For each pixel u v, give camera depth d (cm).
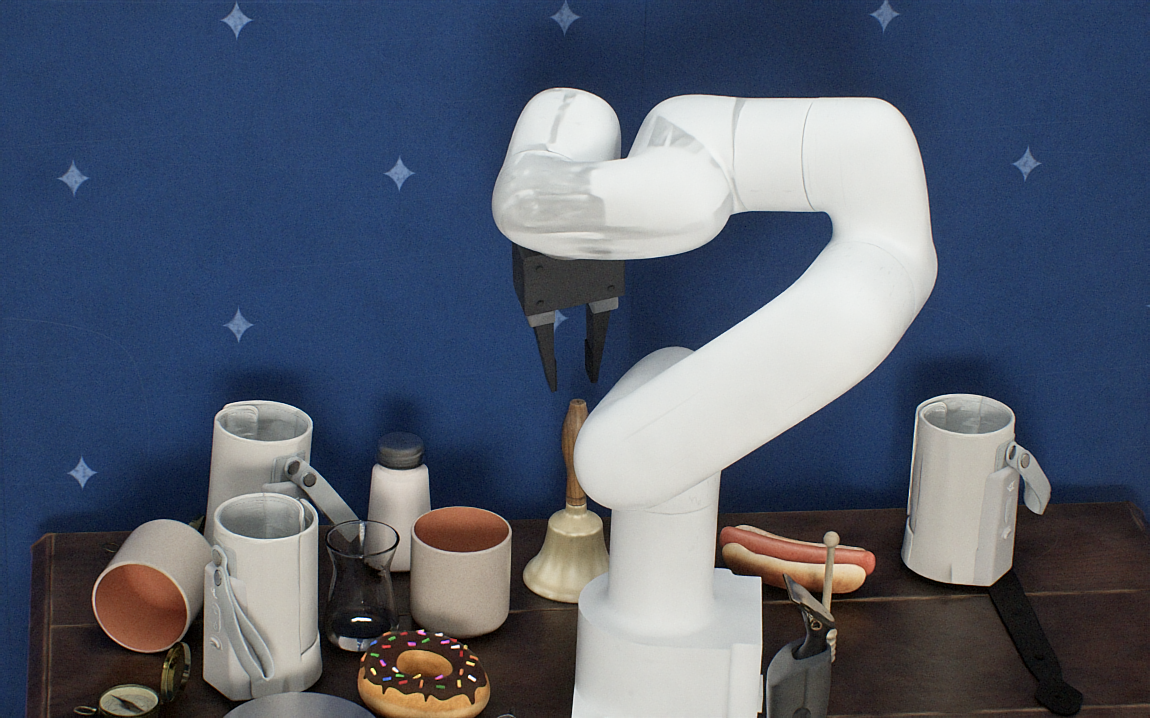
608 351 278.4
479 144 269.0
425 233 271.7
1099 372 285.5
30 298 269.5
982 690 255.1
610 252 231.7
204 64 263.1
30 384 272.8
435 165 269.3
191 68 263.0
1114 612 267.0
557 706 250.6
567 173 230.0
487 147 269.2
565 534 264.8
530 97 267.9
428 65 265.6
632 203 228.1
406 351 276.0
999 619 265.3
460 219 271.6
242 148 266.5
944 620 264.8
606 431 230.8
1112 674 258.0
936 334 281.8
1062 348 284.0
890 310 222.8
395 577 267.8
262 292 272.0
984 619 265.2
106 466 276.8
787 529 277.8
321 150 267.4
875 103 227.7
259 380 275.3
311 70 264.4
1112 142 276.4
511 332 276.5
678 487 230.5
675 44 267.6
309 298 272.8
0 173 264.7
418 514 266.6
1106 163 277.1
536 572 267.0
